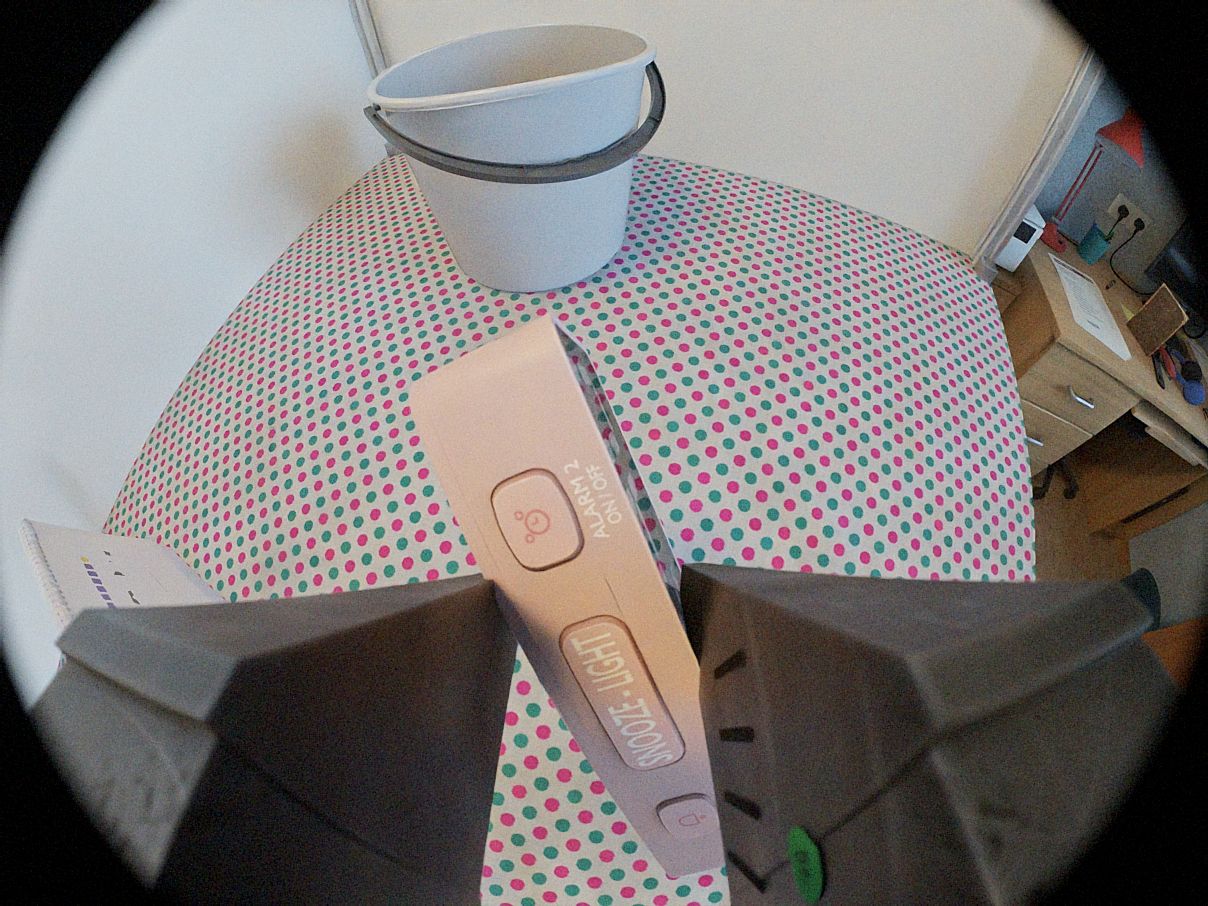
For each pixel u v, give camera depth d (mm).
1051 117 274
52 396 262
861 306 463
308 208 579
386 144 665
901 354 430
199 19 233
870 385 412
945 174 440
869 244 519
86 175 215
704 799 86
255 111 398
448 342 452
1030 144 326
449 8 447
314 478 386
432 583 74
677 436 392
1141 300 695
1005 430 382
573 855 242
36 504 252
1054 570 1059
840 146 487
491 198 350
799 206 555
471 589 70
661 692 84
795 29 367
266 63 366
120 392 363
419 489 378
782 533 349
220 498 378
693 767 86
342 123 556
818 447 383
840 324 449
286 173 506
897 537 340
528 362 79
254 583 338
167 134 293
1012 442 375
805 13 342
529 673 308
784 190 575
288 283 529
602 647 83
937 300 471
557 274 455
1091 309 644
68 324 263
